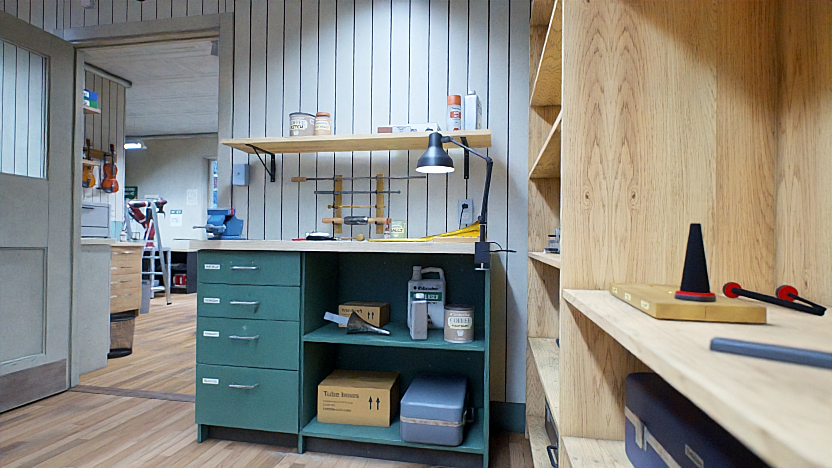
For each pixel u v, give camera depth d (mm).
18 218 2225
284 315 1788
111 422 2081
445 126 2102
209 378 1850
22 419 2103
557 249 1630
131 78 5032
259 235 2282
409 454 1735
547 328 1939
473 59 2079
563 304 958
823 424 246
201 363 1868
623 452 882
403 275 2110
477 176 2071
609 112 943
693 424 622
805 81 803
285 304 1787
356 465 1708
